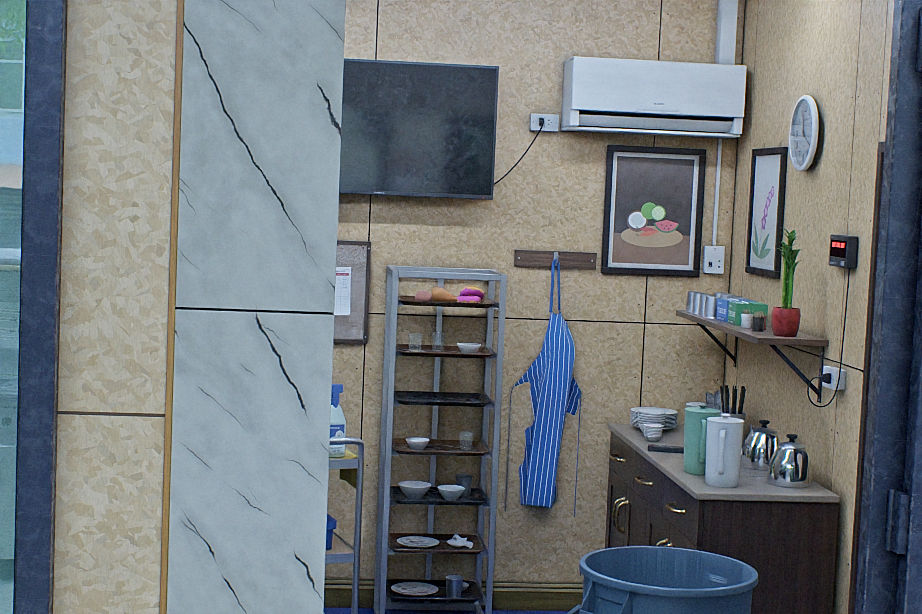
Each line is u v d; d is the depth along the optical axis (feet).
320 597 9.001
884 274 8.086
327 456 8.938
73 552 8.854
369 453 21.572
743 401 19.919
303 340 8.870
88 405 8.795
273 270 8.821
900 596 8.130
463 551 20.506
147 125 8.701
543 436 21.523
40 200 8.548
